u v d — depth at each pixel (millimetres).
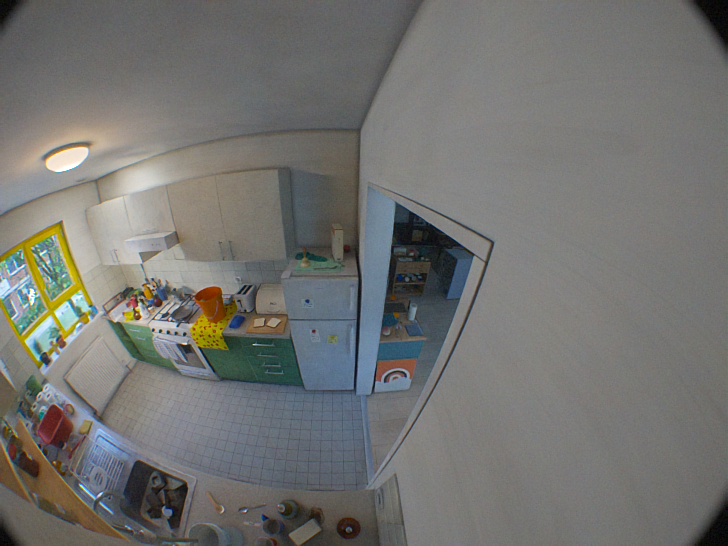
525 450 94
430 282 4249
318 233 1819
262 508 547
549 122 82
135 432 1123
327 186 1625
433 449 240
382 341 1745
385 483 477
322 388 1994
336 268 1490
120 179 1295
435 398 259
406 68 321
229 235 1442
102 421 1000
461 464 167
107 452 427
